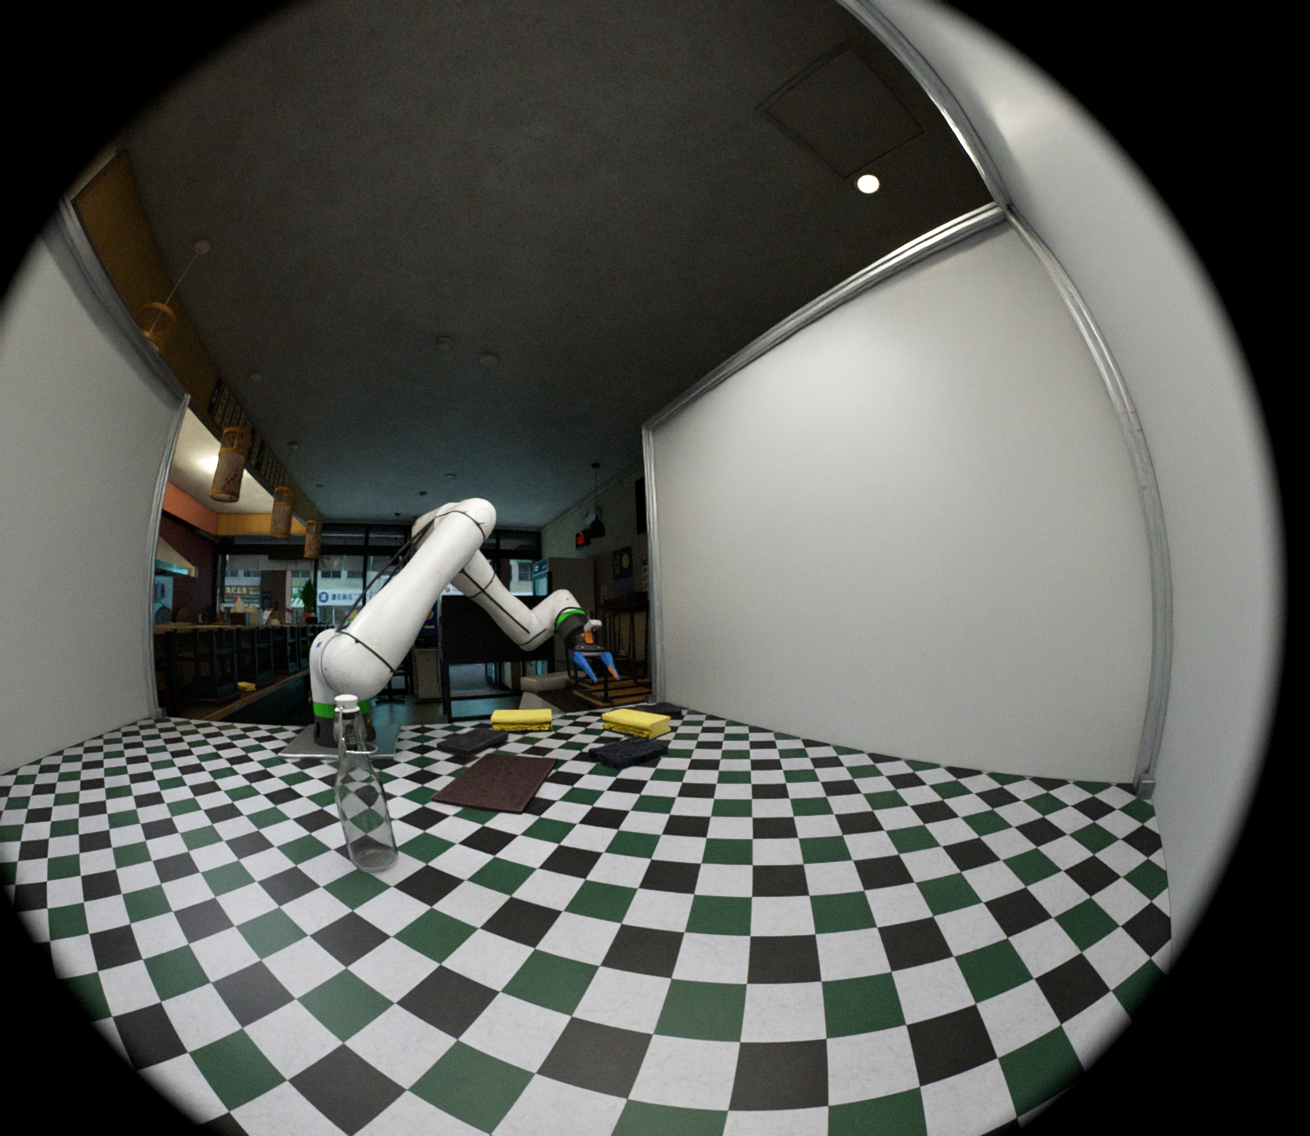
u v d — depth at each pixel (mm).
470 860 360
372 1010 123
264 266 861
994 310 311
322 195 662
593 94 518
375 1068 73
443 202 916
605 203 1035
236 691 1492
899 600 569
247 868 222
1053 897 104
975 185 432
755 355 838
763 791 524
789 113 498
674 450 1191
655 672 1234
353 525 5265
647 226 1161
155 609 2439
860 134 482
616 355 2149
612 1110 75
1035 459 321
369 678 584
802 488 764
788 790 513
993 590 408
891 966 144
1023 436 333
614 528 4390
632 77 446
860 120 420
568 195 984
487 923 256
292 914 191
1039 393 288
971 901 167
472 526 798
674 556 1199
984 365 365
